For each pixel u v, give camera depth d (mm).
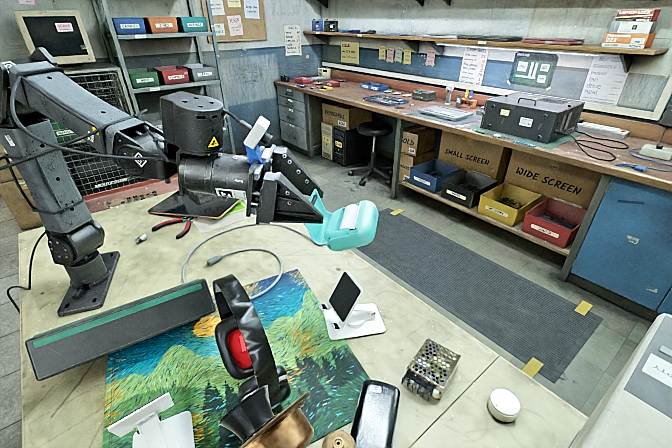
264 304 676
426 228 2625
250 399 222
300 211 491
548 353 1659
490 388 526
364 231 494
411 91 3294
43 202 594
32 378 544
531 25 2363
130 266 785
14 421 1397
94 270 705
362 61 3690
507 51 2536
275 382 413
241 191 484
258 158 479
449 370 525
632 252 1771
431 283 2092
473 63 2759
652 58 1955
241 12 3400
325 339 603
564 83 2325
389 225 2662
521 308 1910
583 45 2039
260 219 470
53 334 493
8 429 1371
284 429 209
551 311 1892
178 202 1024
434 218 2757
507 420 478
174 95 445
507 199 2621
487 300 1966
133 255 820
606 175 1748
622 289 1864
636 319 1843
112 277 750
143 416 421
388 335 613
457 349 587
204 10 3192
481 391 522
